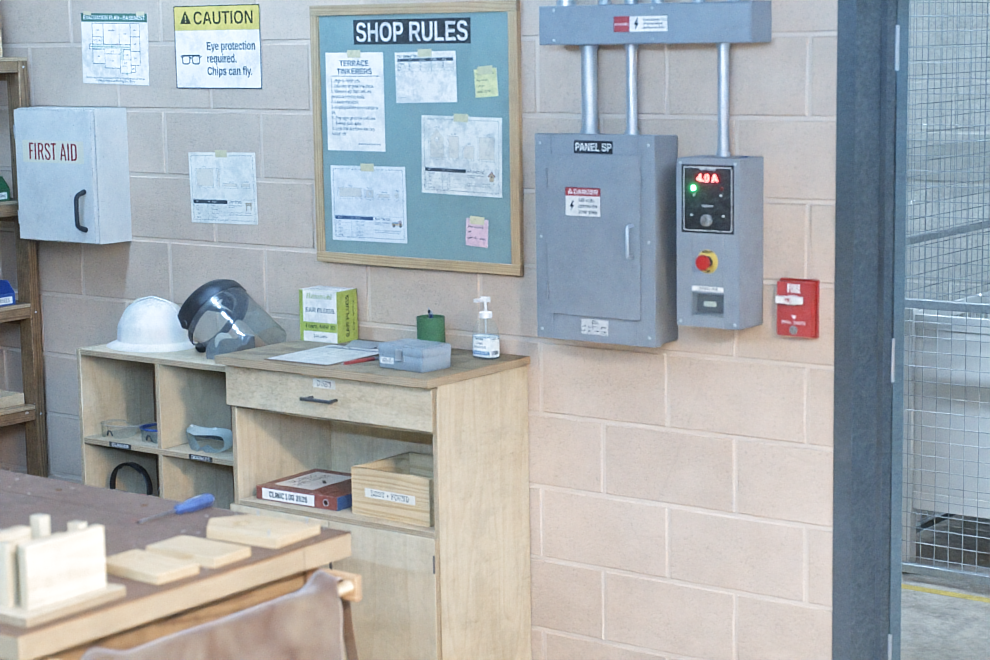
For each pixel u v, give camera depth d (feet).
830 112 15.913
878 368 16.406
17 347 22.241
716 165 16.141
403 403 17.132
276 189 19.605
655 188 16.539
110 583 11.924
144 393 20.874
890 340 16.571
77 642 11.466
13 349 22.305
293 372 17.726
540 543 18.195
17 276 21.747
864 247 16.068
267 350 18.541
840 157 15.888
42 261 21.810
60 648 11.368
